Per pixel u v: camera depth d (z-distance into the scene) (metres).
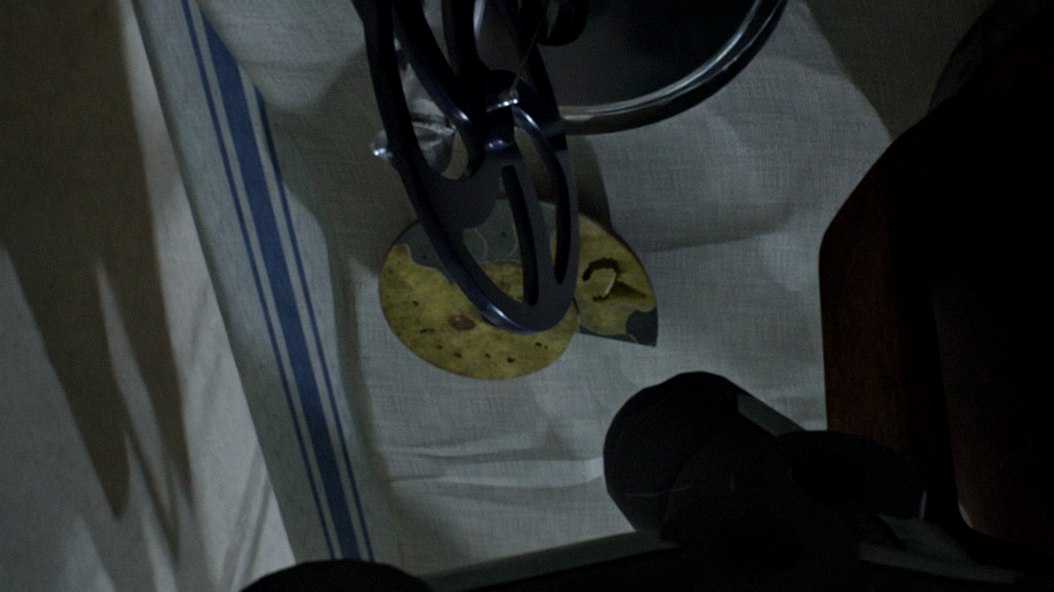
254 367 0.439
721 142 0.376
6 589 0.498
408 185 0.253
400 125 0.251
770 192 0.385
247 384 0.445
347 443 0.457
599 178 0.386
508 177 0.295
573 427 0.445
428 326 0.407
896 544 0.141
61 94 0.547
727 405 0.164
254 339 0.431
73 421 0.555
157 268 0.643
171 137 0.389
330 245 0.407
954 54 0.349
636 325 0.401
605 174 0.385
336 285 0.416
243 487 0.755
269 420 0.453
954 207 0.279
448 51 0.286
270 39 0.362
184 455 0.672
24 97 0.517
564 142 0.326
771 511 0.129
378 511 0.477
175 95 0.378
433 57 0.271
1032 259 0.277
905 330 0.243
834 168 0.379
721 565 0.123
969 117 0.296
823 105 0.367
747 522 0.127
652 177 0.384
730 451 0.158
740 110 0.370
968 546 0.215
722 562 0.123
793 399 0.432
